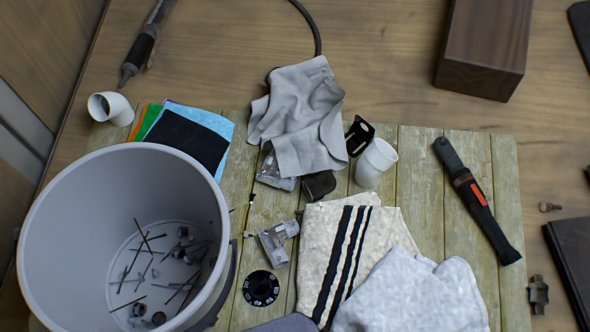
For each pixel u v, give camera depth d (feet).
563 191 3.056
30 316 2.563
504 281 2.823
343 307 2.604
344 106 3.383
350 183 3.125
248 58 3.592
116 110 3.165
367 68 3.517
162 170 2.539
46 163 3.545
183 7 3.831
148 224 3.015
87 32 3.852
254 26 3.723
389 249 2.838
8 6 2.924
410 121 3.314
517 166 3.137
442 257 2.897
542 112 3.309
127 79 3.481
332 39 3.642
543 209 2.979
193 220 2.993
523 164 3.146
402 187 3.101
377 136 3.267
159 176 2.598
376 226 2.876
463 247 2.919
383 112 3.352
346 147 3.228
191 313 2.035
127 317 2.792
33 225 2.246
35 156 3.457
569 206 3.012
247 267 2.911
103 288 2.830
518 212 3.002
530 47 3.550
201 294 2.054
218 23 3.748
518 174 3.112
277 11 3.780
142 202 2.808
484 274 2.845
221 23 3.747
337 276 2.763
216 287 2.327
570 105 3.326
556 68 3.462
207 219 2.833
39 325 2.522
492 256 2.889
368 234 2.864
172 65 3.588
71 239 2.531
